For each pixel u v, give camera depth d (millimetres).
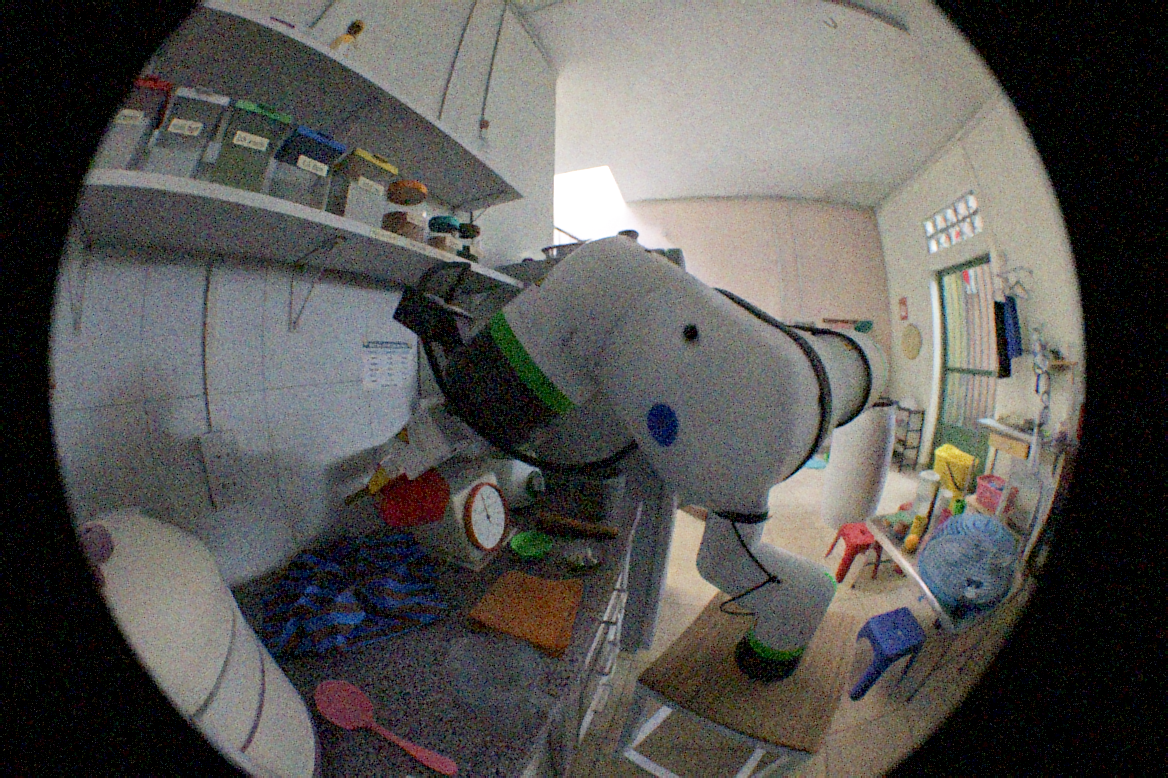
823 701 186
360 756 83
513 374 209
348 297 557
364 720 137
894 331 2429
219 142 201
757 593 376
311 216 287
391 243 427
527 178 1304
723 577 450
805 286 2966
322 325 502
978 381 1840
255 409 364
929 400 1734
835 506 1487
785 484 2370
